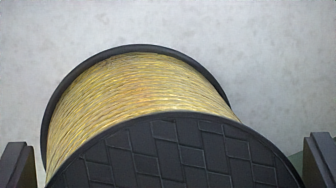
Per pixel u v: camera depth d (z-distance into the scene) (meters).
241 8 0.296
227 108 0.247
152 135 0.198
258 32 0.299
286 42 0.302
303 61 0.305
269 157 0.204
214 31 0.296
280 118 0.310
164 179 0.201
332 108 0.312
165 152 0.199
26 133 0.296
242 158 0.203
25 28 0.286
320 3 0.300
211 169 0.203
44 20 0.286
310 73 0.307
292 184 0.207
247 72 0.303
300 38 0.302
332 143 0.213
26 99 0.293
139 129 0.197
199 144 0.200
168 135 0.198
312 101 0.310
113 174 0.199
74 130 0.231
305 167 0.222
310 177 0.214
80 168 0.197
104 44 0.292
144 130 0.197
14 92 0.291
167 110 0.197
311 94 0.309
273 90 0.306
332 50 0.305
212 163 0.202
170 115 0.196
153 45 0.292
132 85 0.243
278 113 0.309
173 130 0.198
